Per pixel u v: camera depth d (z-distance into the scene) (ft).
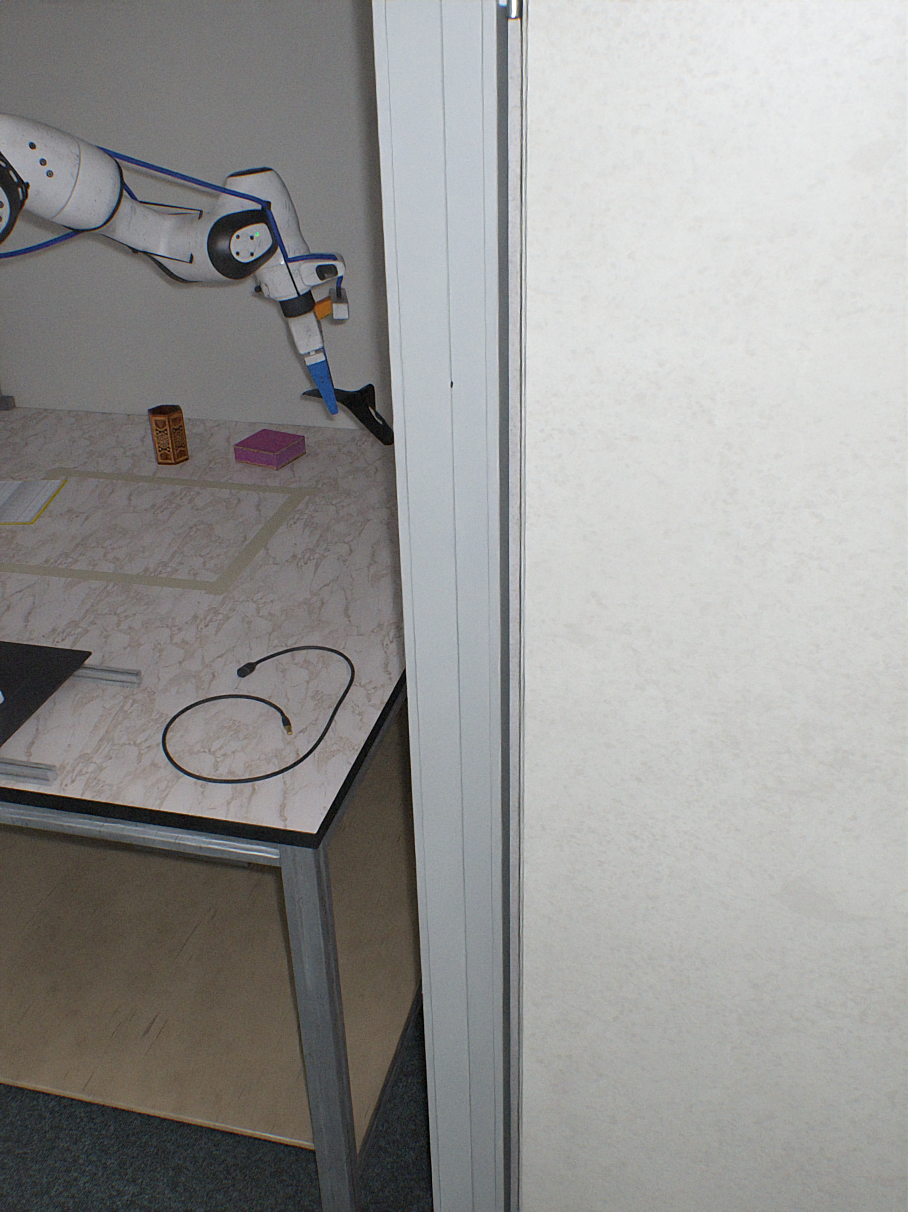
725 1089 4.222
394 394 3.385
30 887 7.452
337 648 5.760
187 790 4.812
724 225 2.858
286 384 8.364
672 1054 4.212
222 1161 6.593
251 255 5.519
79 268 8.338
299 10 7.163
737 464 3.129
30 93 7.825
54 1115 6.886
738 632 3.359
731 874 3.767
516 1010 4.836
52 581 6.465
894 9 2.557
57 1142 6.728
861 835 3.566
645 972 4.063
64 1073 6.200
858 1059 3.987
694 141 2.788
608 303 3.022
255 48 7.332
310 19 7.172
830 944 3.791
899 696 3.317
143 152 7.824
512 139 3.241
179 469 7.827
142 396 8.700
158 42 7.462
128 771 4.935
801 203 2.788
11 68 7.777
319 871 4.751
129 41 7.504
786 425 3.045
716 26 2.664
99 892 7.395
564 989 4.206
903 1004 3.825
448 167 3.064
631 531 3.302
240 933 7.052
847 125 2.686
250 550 6.731
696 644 3.414
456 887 4.217
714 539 3.246
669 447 3.158
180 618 6.064
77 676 5.548
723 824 3.685
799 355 2.954
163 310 8.330
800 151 2.737
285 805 4.710
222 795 4.777
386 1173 6.501
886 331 2.871
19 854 7.731
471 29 2.895
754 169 2.781
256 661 5.614
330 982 5.040
